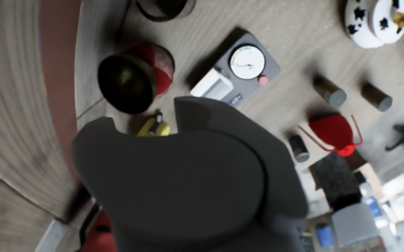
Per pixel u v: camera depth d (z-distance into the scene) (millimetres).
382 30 110
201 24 212
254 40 197
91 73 235
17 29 71
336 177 751
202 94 270
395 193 1723
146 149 51
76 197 437
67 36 134
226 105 86
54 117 186
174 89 296
